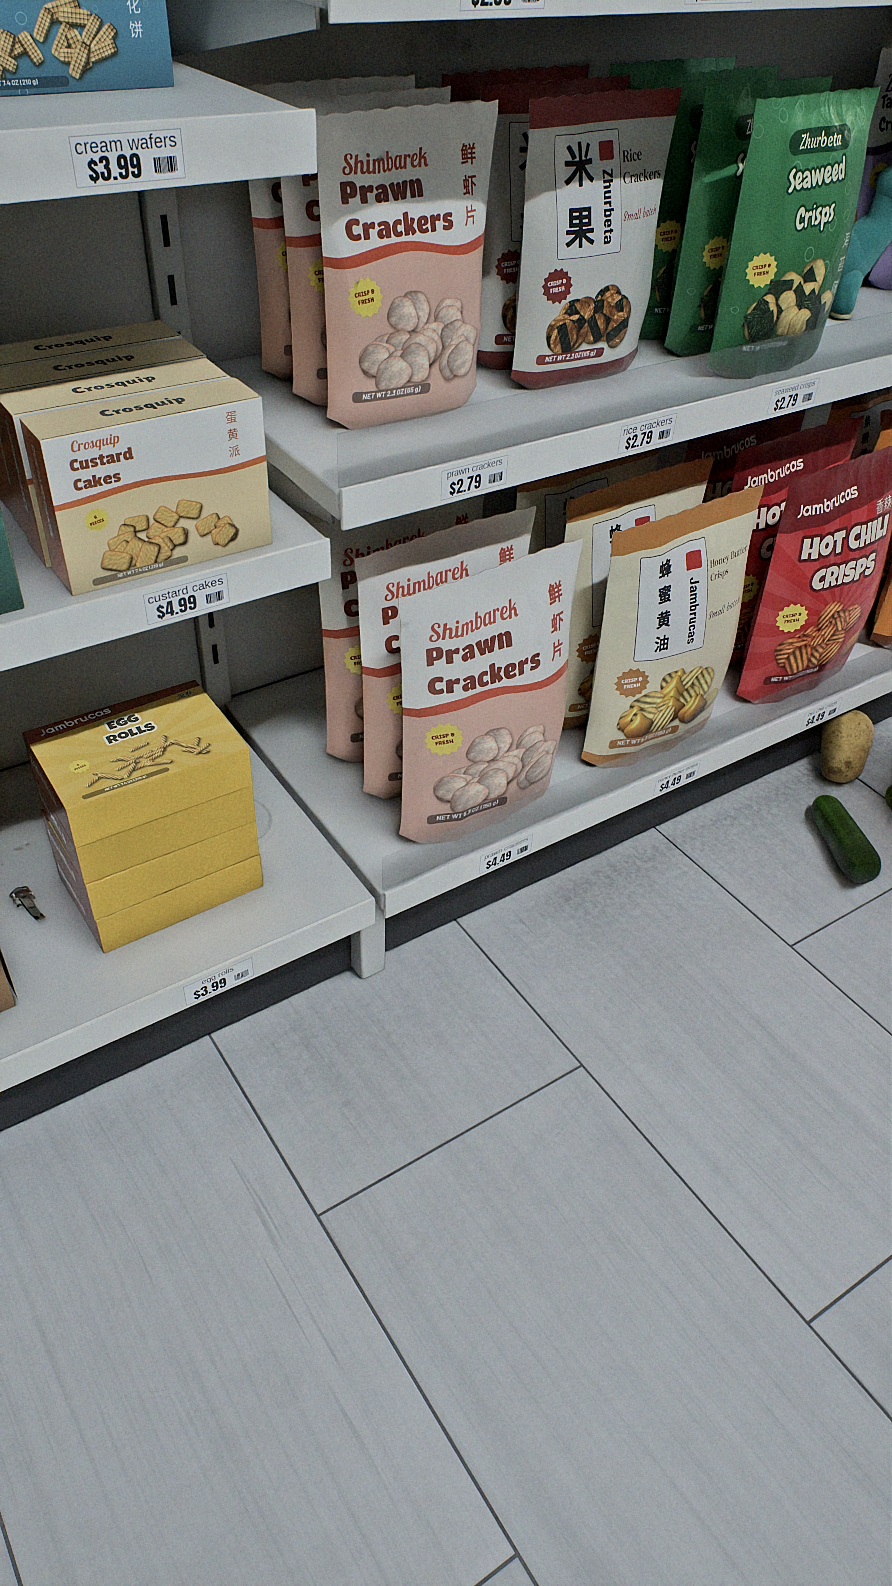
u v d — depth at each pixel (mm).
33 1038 945
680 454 1531
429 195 879
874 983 1211
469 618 995
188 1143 1030
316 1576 778
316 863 1120
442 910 1220
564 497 1194
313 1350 894
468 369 988
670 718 1234
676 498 1197
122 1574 775
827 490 1196
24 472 792
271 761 1243
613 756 1240
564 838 1275
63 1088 1036
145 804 945
